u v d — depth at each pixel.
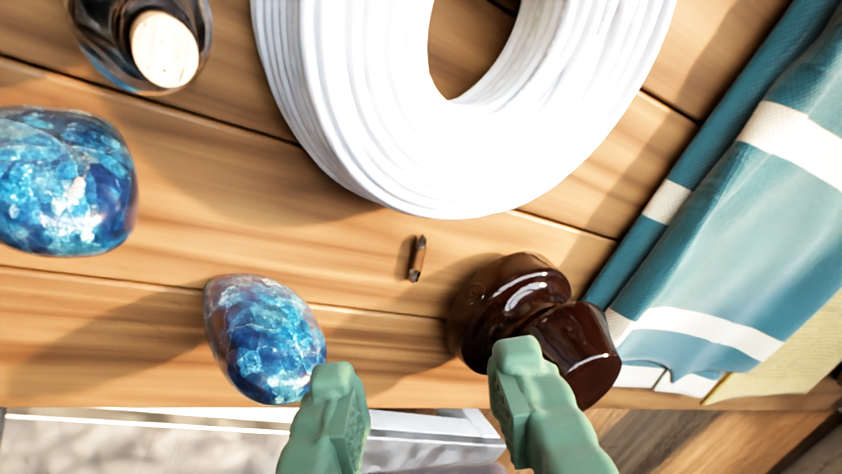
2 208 0.156
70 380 0.297
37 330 0.270
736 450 2.807
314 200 0.285
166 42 0.130
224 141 0.246
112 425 0.410
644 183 0.378
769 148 0.341
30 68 0.202
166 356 0.313
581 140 0.256
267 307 0.263
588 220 0.380
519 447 0.166
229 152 0.251
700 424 2.331
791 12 0.314
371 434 0.564
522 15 0.244
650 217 0.382
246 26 0.220
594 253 0.407
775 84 0.328
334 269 0.320
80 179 0.164
